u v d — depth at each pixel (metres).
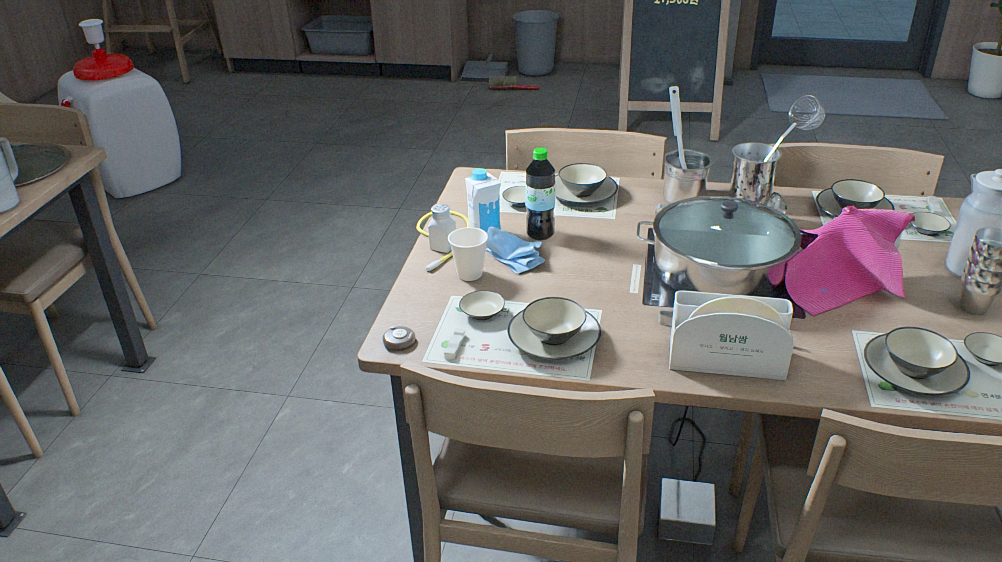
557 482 1.601
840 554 1.450
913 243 1.771
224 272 3.111
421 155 3.939
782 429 1.706
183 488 2.209
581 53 4.961
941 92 4.476
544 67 4.787
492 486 1.594
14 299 2.222
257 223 3.422
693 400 1.393
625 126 4.019
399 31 4.646
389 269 3.101
